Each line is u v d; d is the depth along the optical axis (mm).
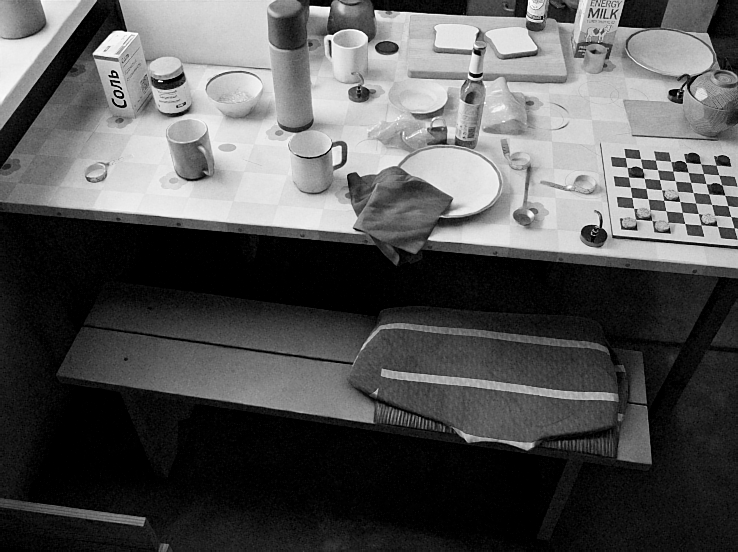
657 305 2198
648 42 1755
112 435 1908
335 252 2340
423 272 2284
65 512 1361
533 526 1748
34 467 1802
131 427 1923
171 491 1806
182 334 1582
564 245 1321
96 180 1430
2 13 1352
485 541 1724
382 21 1834
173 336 1579
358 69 1626
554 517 1638
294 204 1392
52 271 1604
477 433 1409
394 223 1337
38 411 1798
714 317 1448
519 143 1514
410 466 1851
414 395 1456
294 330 1590
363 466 1851
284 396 1480
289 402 1470
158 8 1607
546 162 1474
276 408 1462
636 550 1709
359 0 1699
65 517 1362
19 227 1641
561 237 1335
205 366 1527
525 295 2223
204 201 1397
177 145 1373
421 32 1759
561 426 1412
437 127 1491
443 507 1780
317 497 1797
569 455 1405
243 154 1490
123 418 1941
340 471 1842
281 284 2251
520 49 1686
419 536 1732
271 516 1764
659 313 2177
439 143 1510
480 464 1855
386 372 1467
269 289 2238
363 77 1652
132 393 1514
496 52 1685
